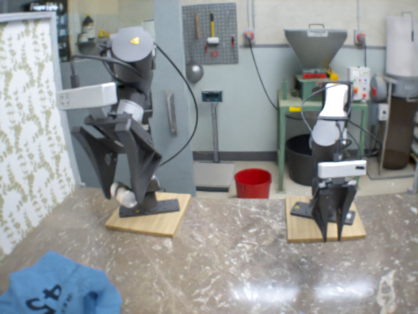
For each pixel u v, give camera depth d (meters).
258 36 2.971
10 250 0.654
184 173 1.584
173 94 1.465
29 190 0.801
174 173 1.591
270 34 2.949
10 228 0.678
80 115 1.562
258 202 0.977
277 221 0.865
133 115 0.423
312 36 2.320
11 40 0.721
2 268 0.575
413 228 0.719
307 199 0.938
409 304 0.459
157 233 0.809
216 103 3.221
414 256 0.606
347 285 0.573
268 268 0.672
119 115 0.387
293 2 2.827
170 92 1.464
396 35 2.401
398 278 0.550
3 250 0.623
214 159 3.189
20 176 0.765
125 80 0.420
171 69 1.434
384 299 0.499
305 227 0.796
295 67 3.010
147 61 0.404
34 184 0.831
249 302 0.566
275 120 3.192
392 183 2.573
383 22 2.741
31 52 0.825
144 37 0.405
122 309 0.534
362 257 0.657
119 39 0.395
